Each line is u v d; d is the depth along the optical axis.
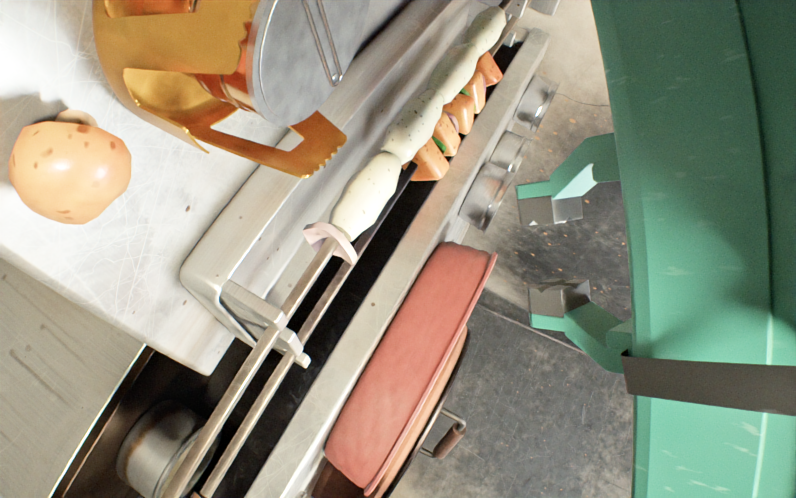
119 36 0.109
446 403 1.269
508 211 1.030
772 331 0.088
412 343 0.409
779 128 0.080
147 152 0.171
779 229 0.084
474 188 0.513
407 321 0.417
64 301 0.393
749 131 0.084
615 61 0.106
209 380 0.540
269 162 0.174
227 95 0.140
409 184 0.673
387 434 0.384
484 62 0.424
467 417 1.258
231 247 0.239
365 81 0.293
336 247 0.283
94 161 0.111
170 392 0.451
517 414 1.272
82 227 0.155
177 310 0.254
